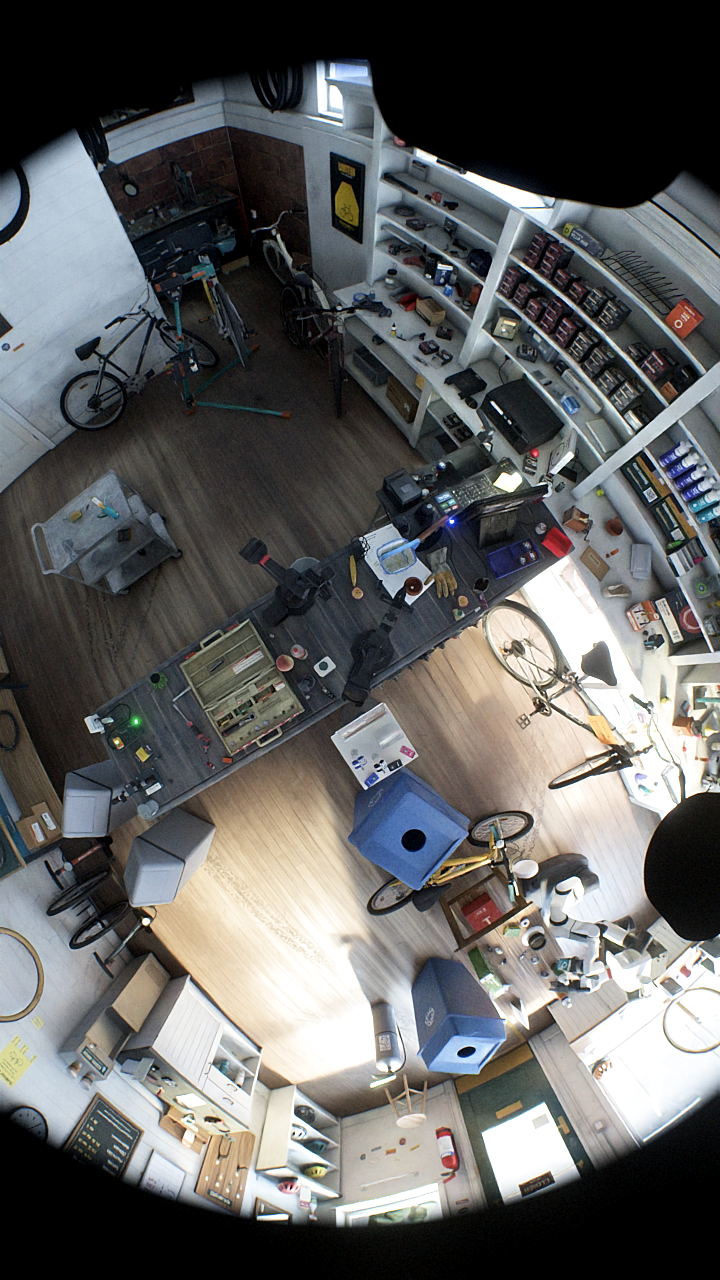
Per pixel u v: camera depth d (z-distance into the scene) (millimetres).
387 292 2128
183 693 1740
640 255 811
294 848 2505
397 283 2144
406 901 2002
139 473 2812
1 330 1548
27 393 2175
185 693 1750
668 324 836
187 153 1757
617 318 1008
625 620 1867
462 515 1669
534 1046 2148
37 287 1468
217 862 2484
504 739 2596
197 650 1772
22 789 2303
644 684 1828
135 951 2367
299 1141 1763
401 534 1839
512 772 2569
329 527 2755
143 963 2168
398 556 1823
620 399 1273
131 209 2087
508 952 1744
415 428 2609
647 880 629
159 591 2699
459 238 1460
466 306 1643
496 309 1587
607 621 1875
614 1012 1802
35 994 1332
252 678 1741
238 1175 1137
